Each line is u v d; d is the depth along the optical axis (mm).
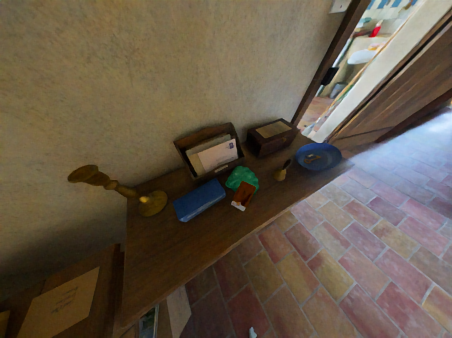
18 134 219
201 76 283
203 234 304
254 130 450
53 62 183
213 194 322
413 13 763
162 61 234
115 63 209
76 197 362
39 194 308
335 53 417
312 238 969
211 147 353
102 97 231
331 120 1226
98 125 259
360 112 1033
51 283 318
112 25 183
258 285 814
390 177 1292
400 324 703
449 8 621
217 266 886
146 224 329
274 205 343
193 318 742
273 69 366
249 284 818
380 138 1574
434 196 1147
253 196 365
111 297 301
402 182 1250
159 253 285
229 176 408
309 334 689
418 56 737
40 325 275
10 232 348
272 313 739
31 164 257
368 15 1998
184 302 743
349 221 1039
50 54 177
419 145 1560
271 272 851
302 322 714
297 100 545
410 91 970
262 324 715
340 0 312
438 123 1813
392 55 800
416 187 1209
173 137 365
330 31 373
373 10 1944
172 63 243
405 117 1297
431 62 791
